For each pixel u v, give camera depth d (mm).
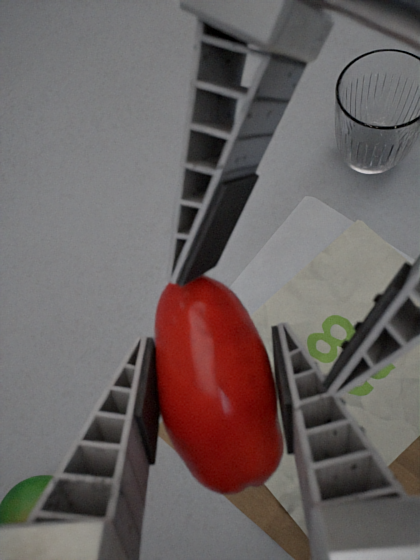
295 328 430
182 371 135
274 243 462
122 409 136
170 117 536
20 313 489
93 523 95
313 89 514
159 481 412
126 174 522
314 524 91
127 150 532
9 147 564
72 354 464
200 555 387
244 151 119
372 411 396
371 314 111
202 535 392
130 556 109
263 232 470
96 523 95
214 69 115
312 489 100
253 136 118
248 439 135
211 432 133
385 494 97
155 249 485
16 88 593
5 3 648
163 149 524
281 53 104
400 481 378
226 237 140
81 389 451
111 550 93
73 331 472
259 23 95
